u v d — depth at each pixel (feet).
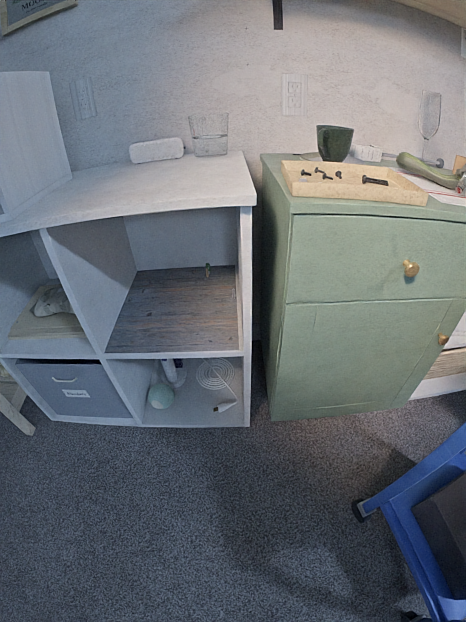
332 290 1.633
